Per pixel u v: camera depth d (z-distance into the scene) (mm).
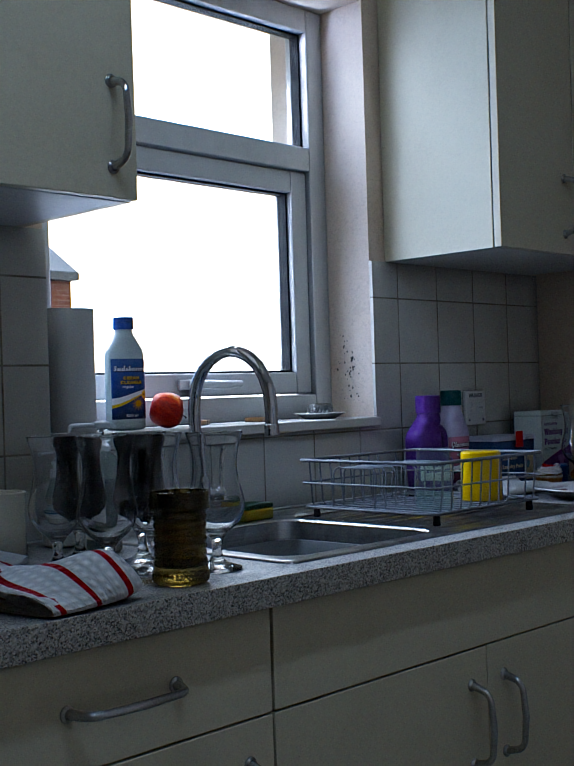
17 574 1313
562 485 2517
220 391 2435
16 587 1286
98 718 1269
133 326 2146
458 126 2478
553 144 2568
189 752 1413
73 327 2002
